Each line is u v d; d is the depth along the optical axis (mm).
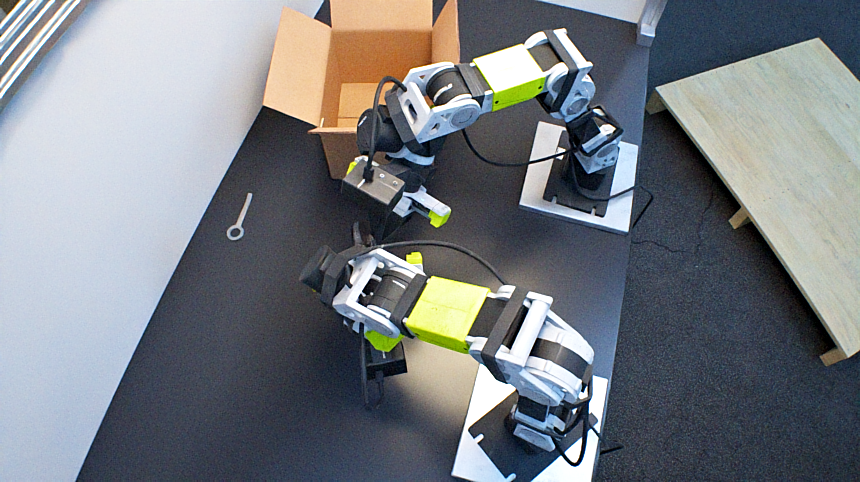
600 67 1242
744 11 2450
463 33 1282
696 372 1661
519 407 671
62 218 682
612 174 1073
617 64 1248
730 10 2448
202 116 955
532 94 724
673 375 1656
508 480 825
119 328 865
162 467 836
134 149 796
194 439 859
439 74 693
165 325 945
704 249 1858
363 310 609
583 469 833
